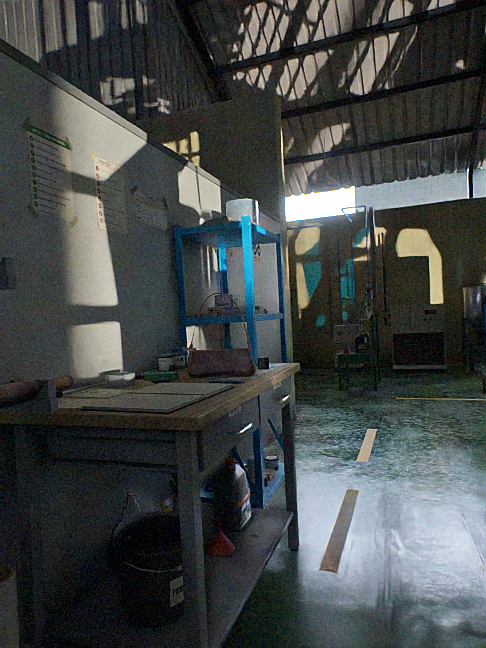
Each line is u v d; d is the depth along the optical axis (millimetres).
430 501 2694
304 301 8947
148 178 2310
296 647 1596
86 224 1852
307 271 8902
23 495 1415
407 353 7614
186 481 1221
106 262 1962
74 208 1790
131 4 5433
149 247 2290
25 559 1422
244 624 1723
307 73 6651
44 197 1645
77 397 1573
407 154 7892
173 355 2144
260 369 2040
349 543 2262
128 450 1349
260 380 1732
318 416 4926
